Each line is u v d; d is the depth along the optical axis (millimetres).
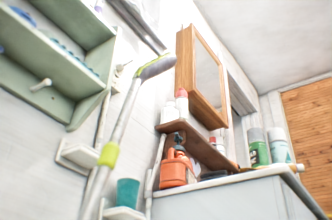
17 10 680
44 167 754
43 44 710
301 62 2725
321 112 2678
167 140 1251
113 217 845
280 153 990
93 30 957
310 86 2871
